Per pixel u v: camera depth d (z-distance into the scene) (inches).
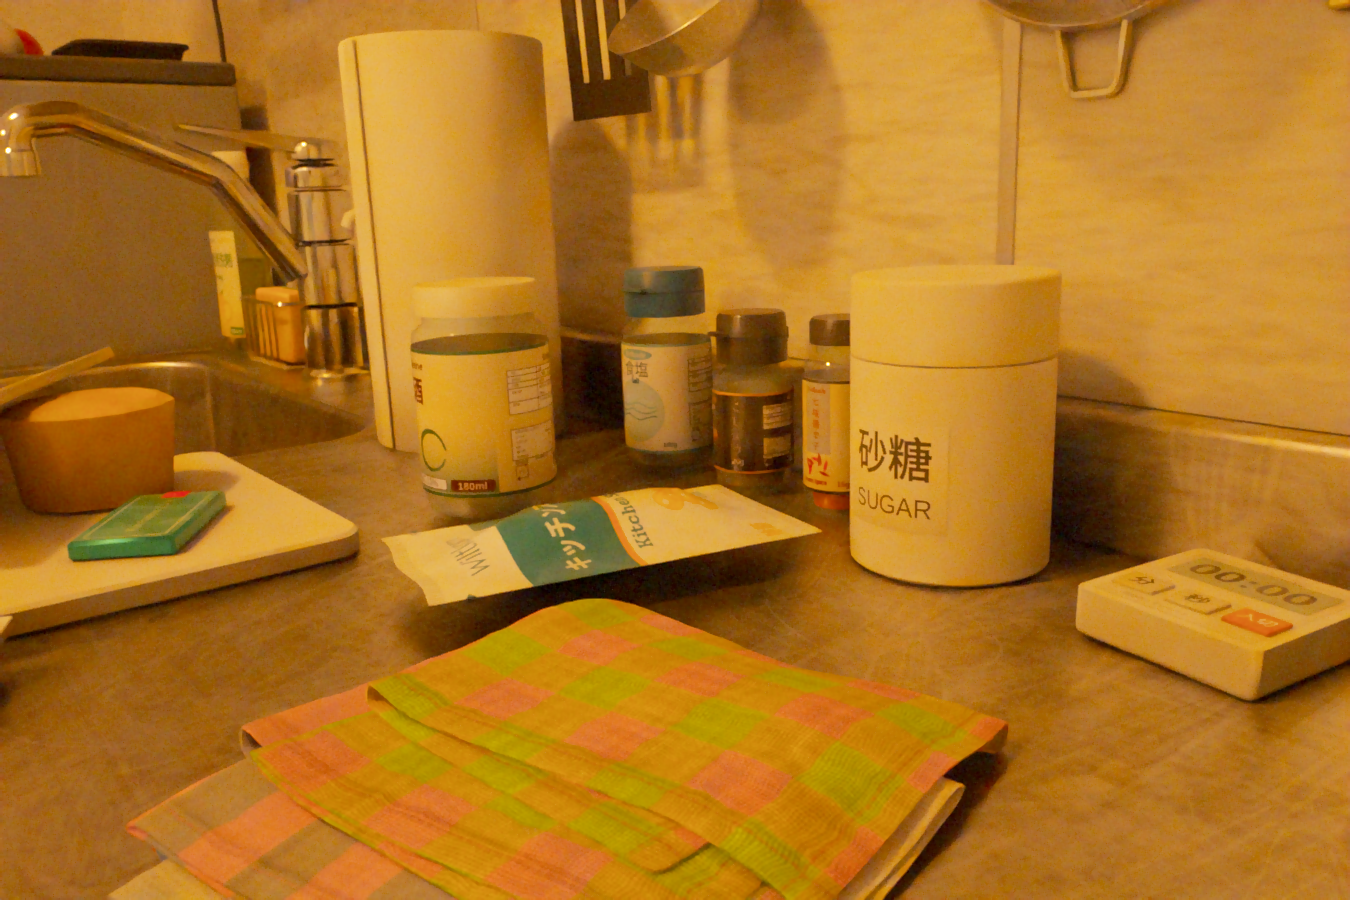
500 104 23.90
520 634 12.56
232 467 22.73
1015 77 17.63
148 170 43.06
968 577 15.69
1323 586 13.68
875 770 9.97
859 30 20.06
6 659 14.56
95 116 30.82
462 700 11.32
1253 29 14.78
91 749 12.06
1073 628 14.30
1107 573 16.21
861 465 16.33
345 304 35.69
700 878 8.59
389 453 25.41
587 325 28.87
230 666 14.06
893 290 15.21
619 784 9.63
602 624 13.06
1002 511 15.52
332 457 25.22
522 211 24.69
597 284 28.18
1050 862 9.47
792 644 14.10
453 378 19.18
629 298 22.17
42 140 40.82
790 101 21.72
